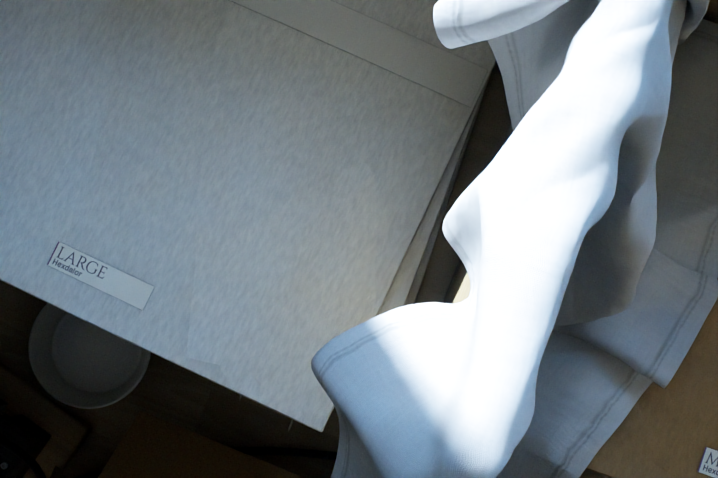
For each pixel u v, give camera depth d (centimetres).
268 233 44.7
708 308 43.9
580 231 25.2
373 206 44.9
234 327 44.3
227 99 45.5
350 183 45.0
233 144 45.2
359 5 46.0
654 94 26.7
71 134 45.3
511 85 34.3
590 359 43.9
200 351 44.2
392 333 31.1
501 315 25.0
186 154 45.2
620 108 25.3
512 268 25.1
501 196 26.1
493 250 25.6
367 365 30.1
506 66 34.3
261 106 45.4
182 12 45.9
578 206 25.1
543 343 25.0
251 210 44.9
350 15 45.9
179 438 79.6
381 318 32.0
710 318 44.3
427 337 30.8
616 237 34.8
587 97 25.4
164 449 78.3
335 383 30.3
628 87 25.4
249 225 44.8
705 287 43.9
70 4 46.0
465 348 28.9
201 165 45.1
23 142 45.2
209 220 44.8
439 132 45.3
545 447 43.8
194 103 45.4
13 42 45.8
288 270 44.6
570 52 26.8
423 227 45.2
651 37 25.7
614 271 38.1
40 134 45.3
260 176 45.0
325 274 44.5
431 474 25.1
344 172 45.1
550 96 26.1
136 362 89.1
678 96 45.2
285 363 44.1
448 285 47.2
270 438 88.7
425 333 31.0
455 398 25.8
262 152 45.2
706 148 44.8
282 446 88.6
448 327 31.4
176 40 45.8
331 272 44.5
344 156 45.1
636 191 32.0
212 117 45.4
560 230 25.0
